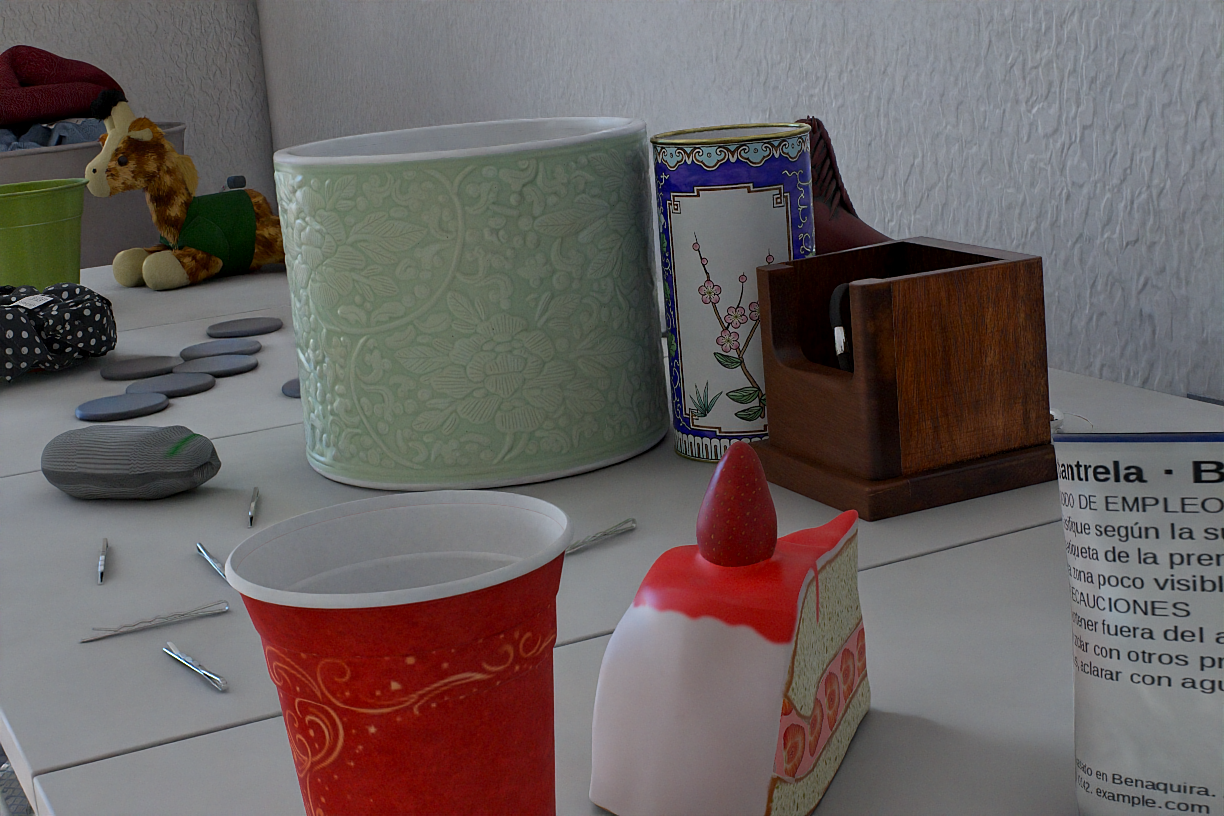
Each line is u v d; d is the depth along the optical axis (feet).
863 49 4.456
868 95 4.471
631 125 2.958
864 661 1.887
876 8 4.379
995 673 1.974
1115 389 3.199
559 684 2.047
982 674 1.975
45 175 6.441
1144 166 3.660
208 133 8.915
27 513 2.966
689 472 2.888
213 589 2.490
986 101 4.070
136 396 3.731
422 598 1.257
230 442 3.349
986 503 2.593
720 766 1.611
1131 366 3.796
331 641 1.281
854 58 4.496
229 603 2.425
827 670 1.736
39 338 4.076
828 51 4.592
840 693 1.781
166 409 3.683
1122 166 3.717
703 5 5.102
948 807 1.670
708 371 2.895
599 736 1.713
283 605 1.278
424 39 7.019
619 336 2.941
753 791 1.594
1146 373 3.759
